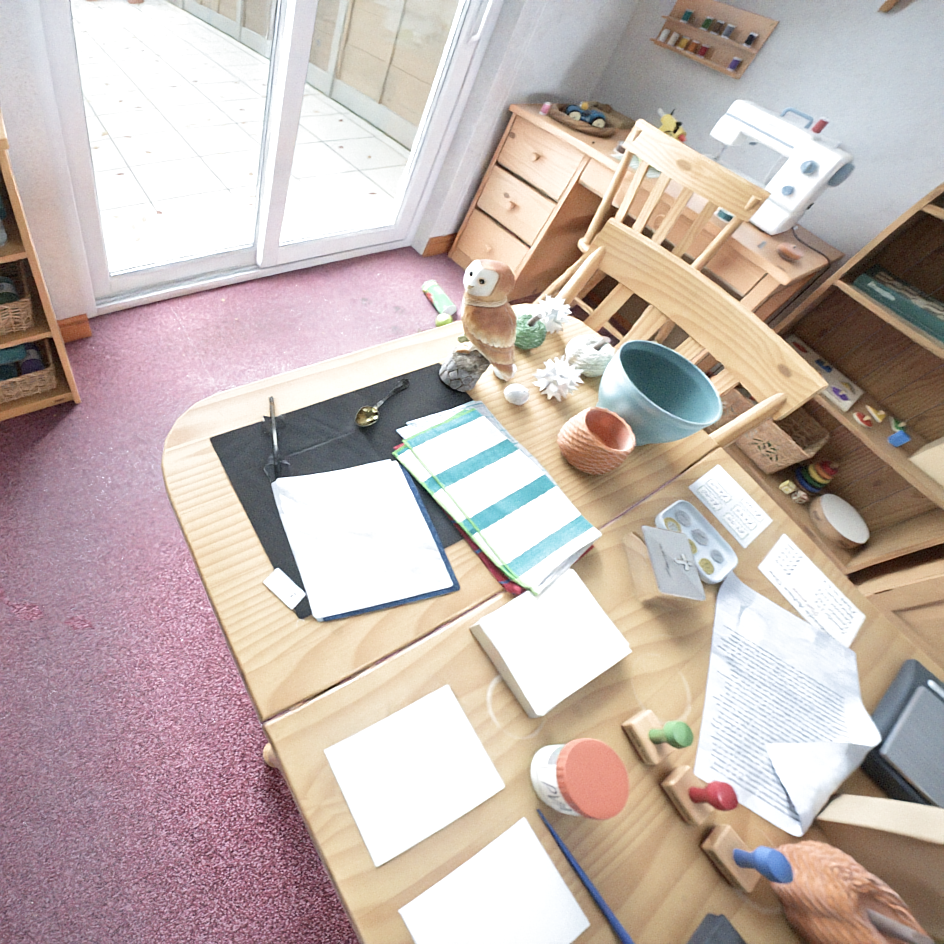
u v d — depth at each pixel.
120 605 1.177
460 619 0.494
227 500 0.569
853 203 1.171
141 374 1.663
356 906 0.336
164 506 1.357
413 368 0.726
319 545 0.535
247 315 1.889
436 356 0.746
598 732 0.422
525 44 1.519
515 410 0.685
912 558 1.120
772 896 0.327
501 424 0.667
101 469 1.419
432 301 1.982
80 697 1.039
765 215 1.189
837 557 1.242
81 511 1.330
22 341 1.283
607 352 0.711
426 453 0.611
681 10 1.401
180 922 0.788
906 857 0.305
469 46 1.554
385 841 0.366
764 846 0.317
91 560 1.245
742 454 1.489
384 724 0.426
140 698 1.048
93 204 1.545
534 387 0.718
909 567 1.092
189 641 1.135
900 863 0.309
